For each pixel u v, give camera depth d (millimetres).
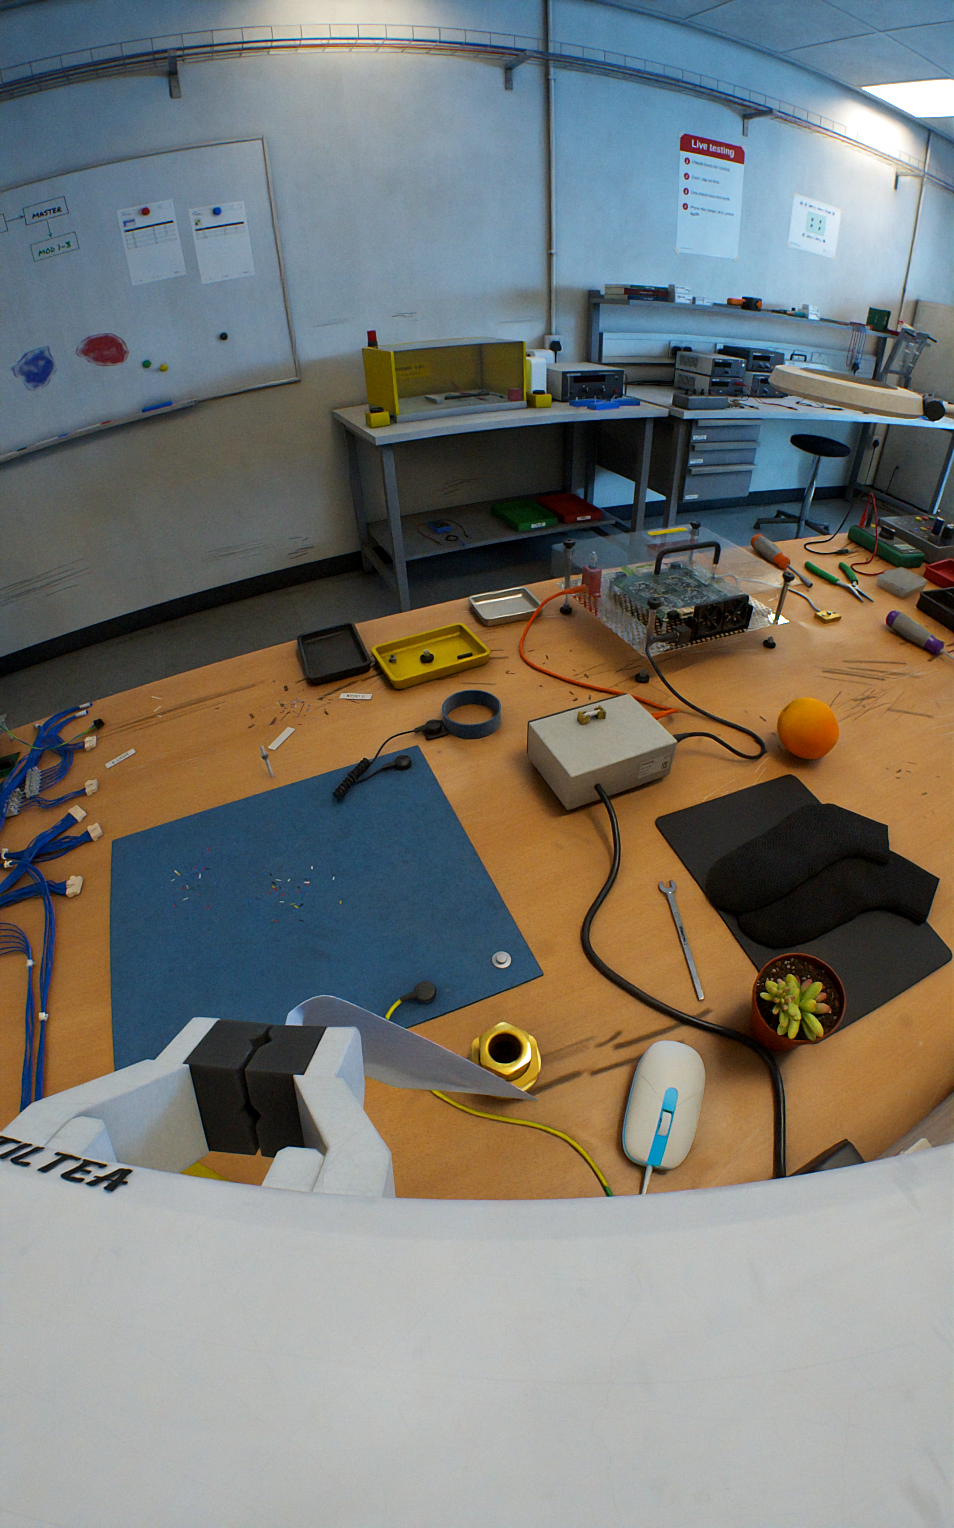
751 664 740
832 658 749
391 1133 368
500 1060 403
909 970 419
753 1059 388
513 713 682
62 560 2226
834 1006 353
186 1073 81
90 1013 431
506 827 560
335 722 686
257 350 1993
